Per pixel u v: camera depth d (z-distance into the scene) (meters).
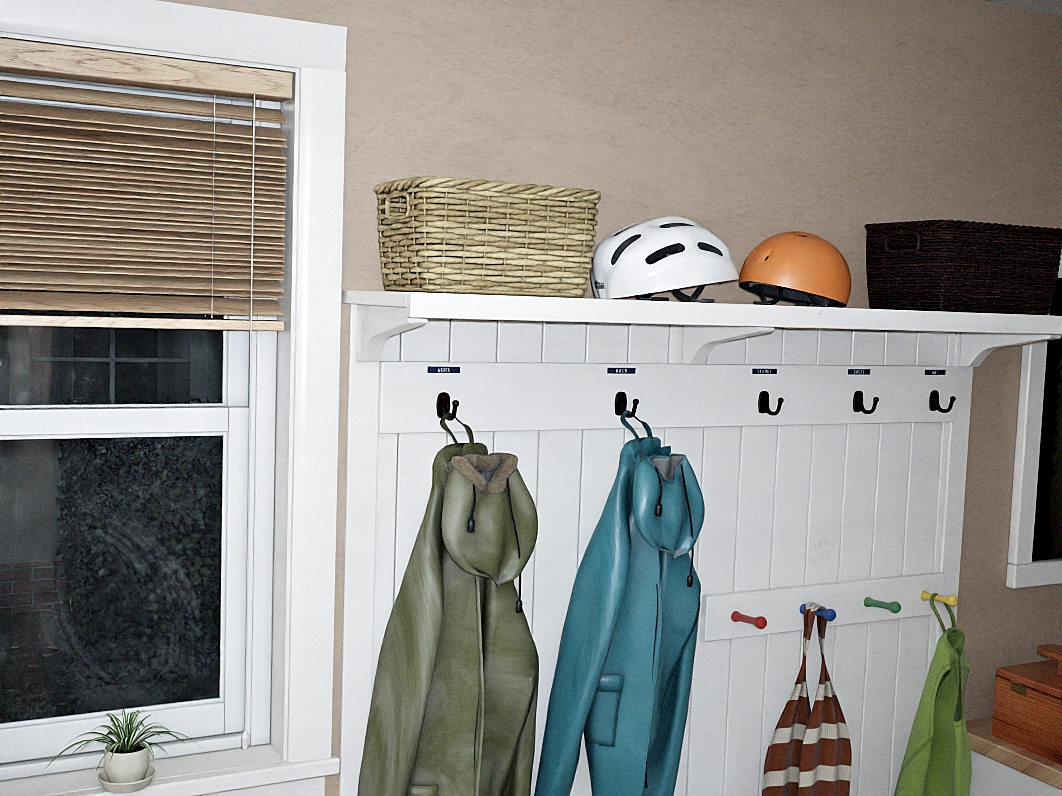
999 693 2.636
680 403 2.277
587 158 2.173
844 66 2.421
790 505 2.445
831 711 2.446
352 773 2.052
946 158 2.569
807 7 2.366
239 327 1.911
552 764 2.159
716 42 2.277
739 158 2.325
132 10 1.783
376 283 2.013
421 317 1.725
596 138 2.178
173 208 1.860
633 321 1.887
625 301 1.877
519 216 1.833
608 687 2.146
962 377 2.622
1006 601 2.778
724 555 2.381
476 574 1.938
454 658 1.988
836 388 2.448
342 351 1.996
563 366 2.154
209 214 1.877
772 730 2.478
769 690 2.465
